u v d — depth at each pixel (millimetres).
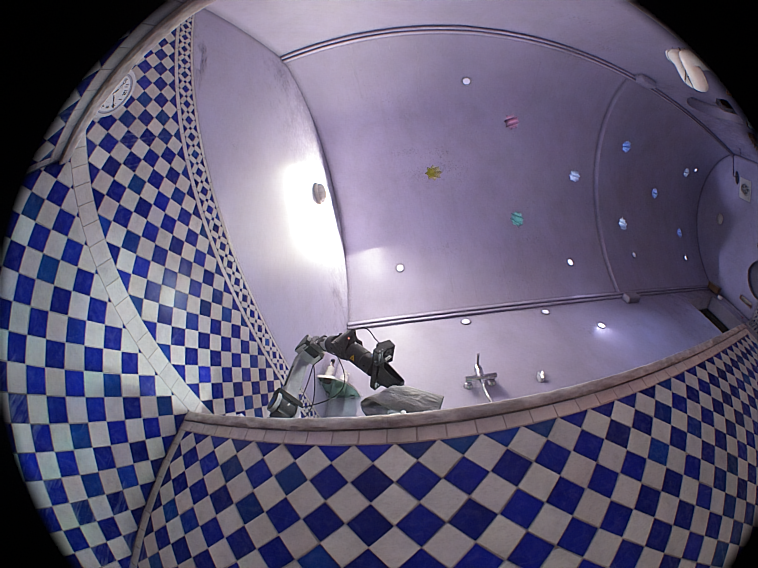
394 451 366
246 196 817
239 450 383
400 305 2232
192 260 536
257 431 420
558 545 191
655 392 318
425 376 1595
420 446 367
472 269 2235
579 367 1392
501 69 1075
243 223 814
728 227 1057
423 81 1267
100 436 192
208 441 399
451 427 386
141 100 167
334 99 1360
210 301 617
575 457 288
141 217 329
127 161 228
